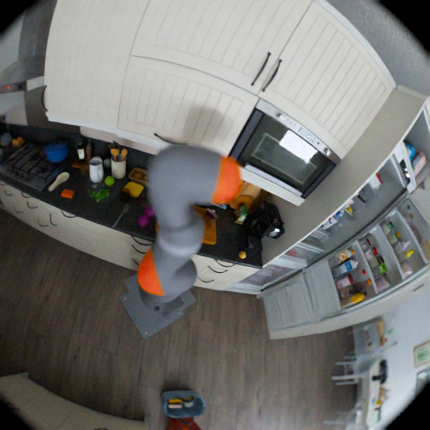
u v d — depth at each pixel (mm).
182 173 293
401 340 842
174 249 417
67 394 451
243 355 1366
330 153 634
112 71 439
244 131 663
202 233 444
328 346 1674
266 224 1026
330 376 1269
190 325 1440
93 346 922
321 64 352
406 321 953
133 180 1138
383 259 593
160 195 320
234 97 547
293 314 1228
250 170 766
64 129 929
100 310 1176
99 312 1159
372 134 458
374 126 439
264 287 1775
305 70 396
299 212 944
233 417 797
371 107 398
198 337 1379
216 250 1075
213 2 228
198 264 1186
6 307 585
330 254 1065
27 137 883
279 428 665
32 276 968
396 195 590
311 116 544
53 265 1176
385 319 1436
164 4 227
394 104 285
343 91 406
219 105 579
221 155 325
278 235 1044
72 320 974
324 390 1083
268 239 1193
